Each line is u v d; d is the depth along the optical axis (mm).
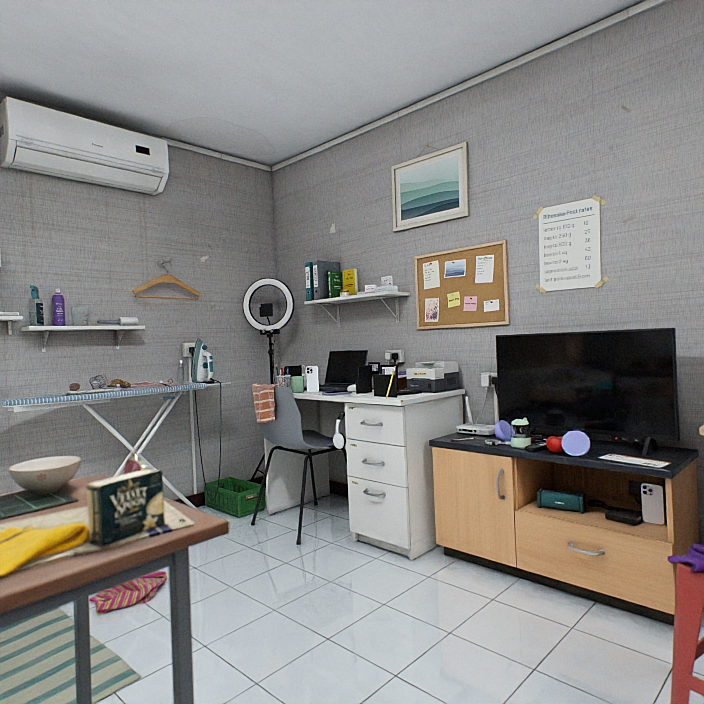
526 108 2492
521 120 2511
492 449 2198
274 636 1833
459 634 1798
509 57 2509
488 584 2147
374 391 2562
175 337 3279
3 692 1608
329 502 3323
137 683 1617
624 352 2065
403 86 2740
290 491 3241
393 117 3027
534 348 2318
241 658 1715
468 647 1722
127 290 3070
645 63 2142
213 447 3455
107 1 2002
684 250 2068
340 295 3154
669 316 2111
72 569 702
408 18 2172
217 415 3482
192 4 2032
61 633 1913
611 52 2229
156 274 3200
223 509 3201
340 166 3365
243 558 2510
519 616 1898
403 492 2388
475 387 2735
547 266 2439
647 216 2153
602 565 1916
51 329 2642
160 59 2401
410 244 2996
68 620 2002
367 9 2102
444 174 2807
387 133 3085
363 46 2358
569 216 2362
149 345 3157
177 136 3262
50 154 2642
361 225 3256
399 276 3061
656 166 2125
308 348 3650
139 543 783
